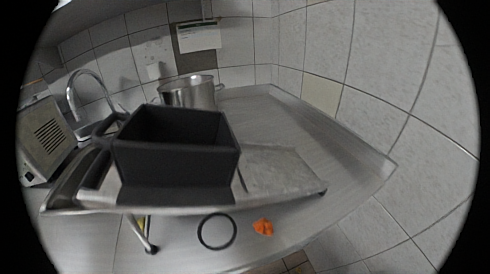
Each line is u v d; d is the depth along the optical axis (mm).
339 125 371
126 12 348
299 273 659
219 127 225
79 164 378
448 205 107
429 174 154
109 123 124
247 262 169
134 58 479
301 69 504
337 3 251
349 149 350
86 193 90
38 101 212
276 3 488
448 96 104
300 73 518
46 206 173
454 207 94
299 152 369
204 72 638
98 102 499
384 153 253
